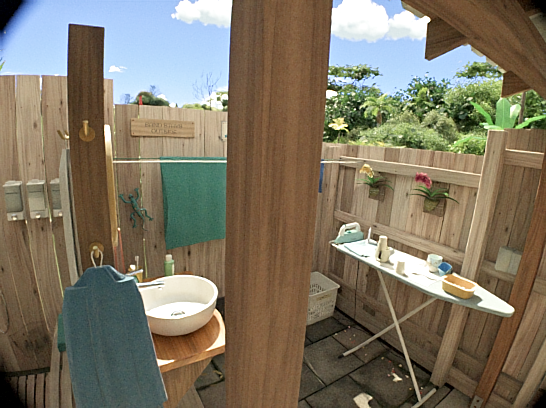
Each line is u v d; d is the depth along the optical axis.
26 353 1.605
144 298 1.261
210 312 1.193
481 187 1.562
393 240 2.253
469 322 1.767
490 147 1.500
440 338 1.924
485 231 1.563
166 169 1.771
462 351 1.784
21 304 1.554
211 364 1.998
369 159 2.395
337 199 2.750
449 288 1.452
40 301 1.618
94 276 0.731
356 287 2.423
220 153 2.083
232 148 0.347
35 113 1.418
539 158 1.356
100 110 0.704
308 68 0.302
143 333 0.831
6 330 1.470
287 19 0.276
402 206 2.163
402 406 1.691
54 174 1.542
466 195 1.752
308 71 0.303
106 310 0.769
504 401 1.515
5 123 1.341
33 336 1.621
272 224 0.322
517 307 1.415
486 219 1.550
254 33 0.282
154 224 1.934
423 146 21.158
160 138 1.835
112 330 0.787
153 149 1.826
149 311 1.251
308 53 0.298
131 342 0.815
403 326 2.173
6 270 1.477
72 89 0.656
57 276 1.653
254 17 0.280
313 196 0.347
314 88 0.312
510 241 1.543
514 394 1.487
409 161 2.083
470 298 1.401
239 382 0.393
